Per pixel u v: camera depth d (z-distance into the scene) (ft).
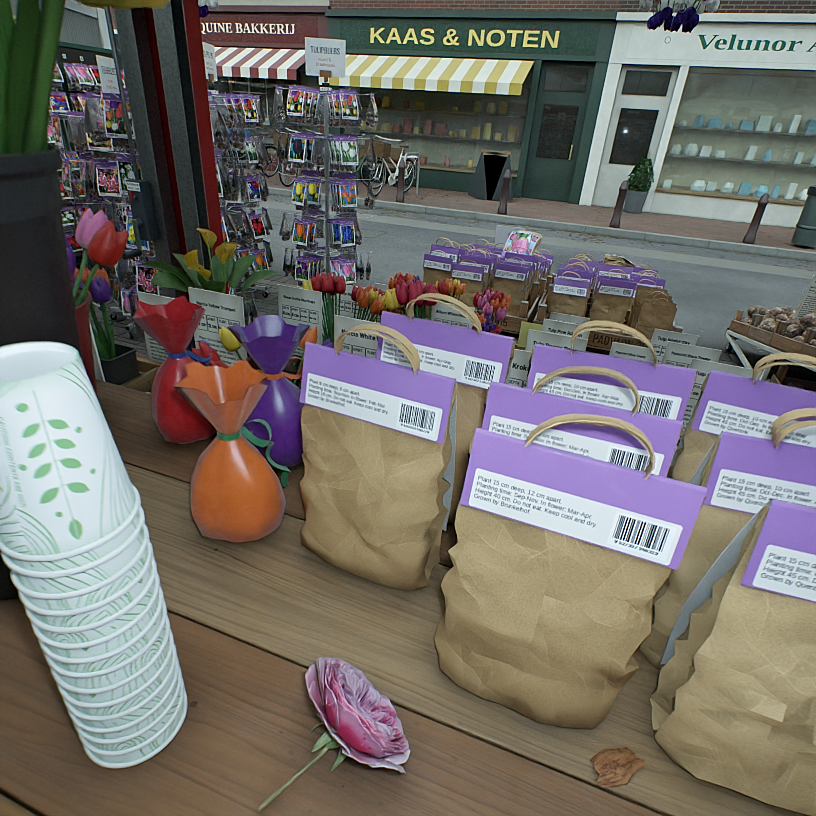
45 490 0.939
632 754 1.436
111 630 1.134
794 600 1.155
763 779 1.324
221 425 1.827
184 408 2.498
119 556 1.089
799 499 1.359
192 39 6.090
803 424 1.253
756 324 12.960
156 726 1.351
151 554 1.207
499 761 1.414
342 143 13.163
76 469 0.960
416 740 1.449
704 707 1.306
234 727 1.450
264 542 2.073
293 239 14.321
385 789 1.339
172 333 2.352
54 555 0.986
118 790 1.301
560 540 1.291
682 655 1.435
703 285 21.292
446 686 1.592
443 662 1.580
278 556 2.013
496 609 1.408
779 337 11.261
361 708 1.292
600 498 1.229
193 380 1.872
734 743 1.294
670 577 1.559
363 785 1.344
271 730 1.449
